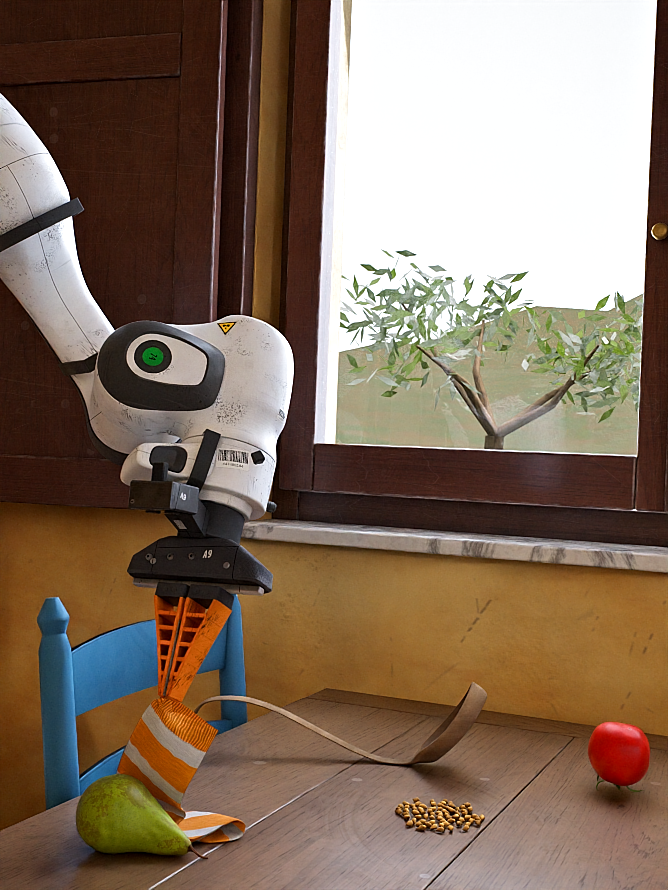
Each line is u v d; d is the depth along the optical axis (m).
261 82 1.625
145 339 0.987
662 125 1.422
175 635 0.948
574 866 0.905
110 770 1.169
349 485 1.596
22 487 1.639
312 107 1.625
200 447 0.971
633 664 1.400
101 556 1.733
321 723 1.325
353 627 1.558
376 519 1.626
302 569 1.591
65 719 1.079
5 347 1.656
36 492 1.632
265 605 1.615
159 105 1.587
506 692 1.467
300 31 1.634
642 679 1.396
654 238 1.425
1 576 1.813
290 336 1.637
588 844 0.956
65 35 1.629
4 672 1.809
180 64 1.573
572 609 1.432
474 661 1.485
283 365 1.033
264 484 0.995
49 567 1.774
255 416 1.003
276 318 1.692
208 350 0.998
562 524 1.514
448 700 1.500
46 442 1.636
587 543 1.463
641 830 0.997
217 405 0.997
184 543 0.975
